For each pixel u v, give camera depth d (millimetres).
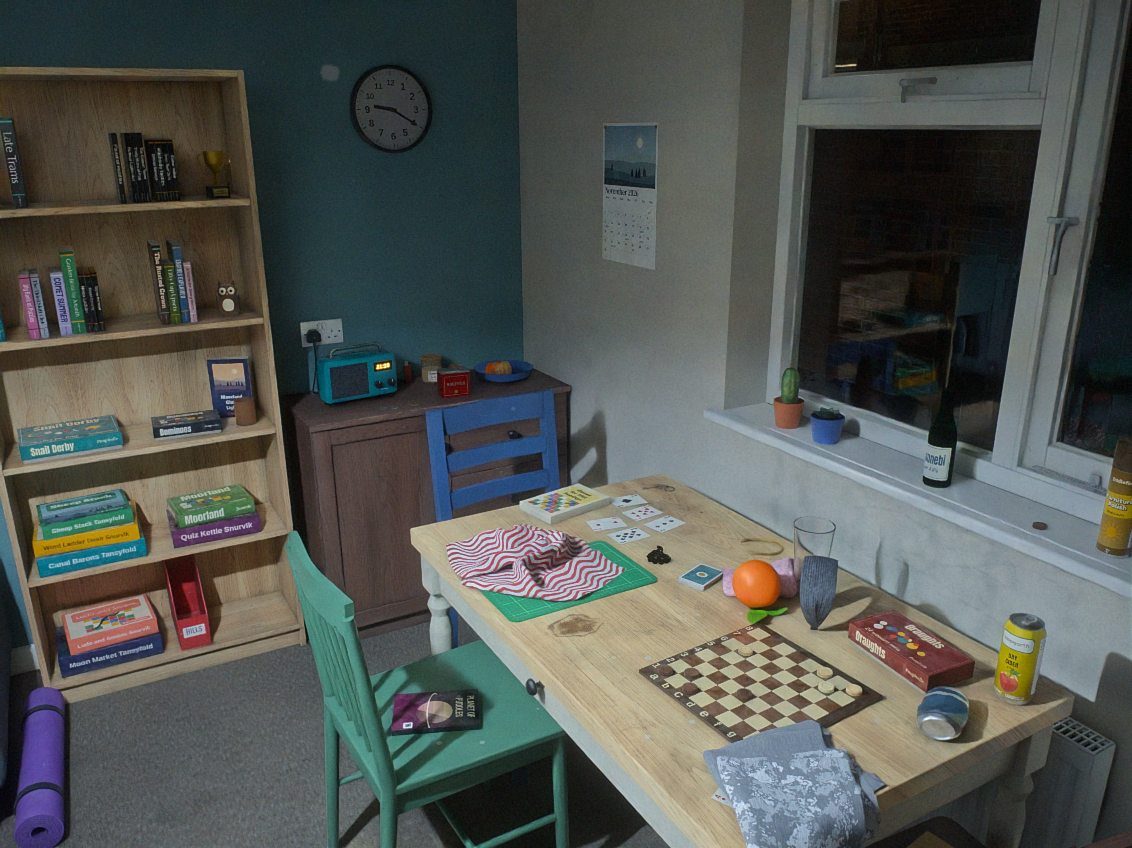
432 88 3114
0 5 2458
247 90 2829
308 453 2925
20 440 2602
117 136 2663
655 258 2699
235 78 2562
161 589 3108
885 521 2076
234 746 2616
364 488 2985
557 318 3294
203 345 2952
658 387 2798
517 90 3267
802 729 1452
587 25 2809
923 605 2017
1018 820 1632
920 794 1464
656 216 2659
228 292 2756
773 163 2377
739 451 2502
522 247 3445
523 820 2332
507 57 3214
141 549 2791
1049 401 1856
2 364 2681
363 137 3014
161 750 2598
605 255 2937
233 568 3214
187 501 2948
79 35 2569
